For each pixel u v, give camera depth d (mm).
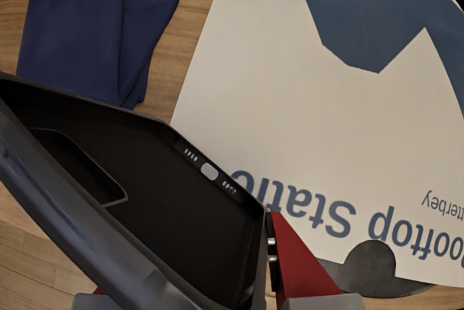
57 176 54
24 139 55
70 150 99
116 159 115
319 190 240
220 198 183
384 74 248
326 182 240
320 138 243
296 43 248
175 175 156
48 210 54
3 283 925
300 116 244
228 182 202
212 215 143
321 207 239
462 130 246
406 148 243
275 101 244
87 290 932
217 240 119
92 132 121
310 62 247
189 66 245
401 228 238
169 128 202
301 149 242
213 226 130
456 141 245
